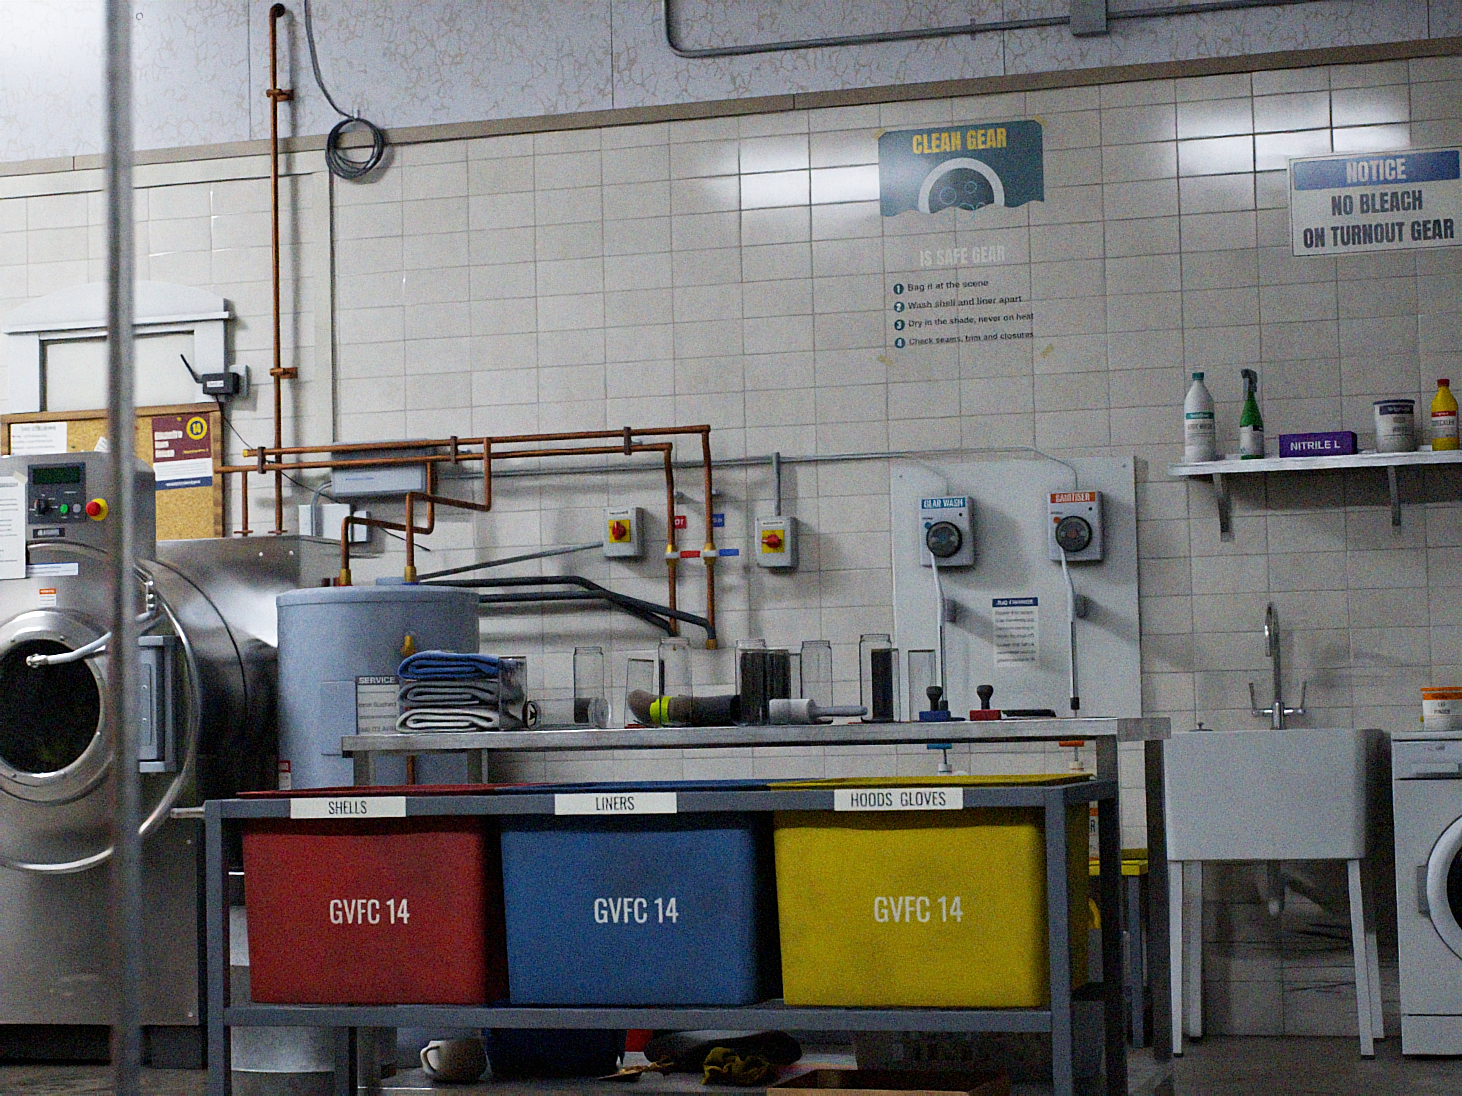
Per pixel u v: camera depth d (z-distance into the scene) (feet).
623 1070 19.082
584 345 29.198
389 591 26.109
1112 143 27.779
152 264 30.627
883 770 28.087
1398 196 26.977
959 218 28.167
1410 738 24.836
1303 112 27.278
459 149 29.698
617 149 29.214
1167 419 27.487
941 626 27.439
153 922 26.239
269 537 28.468
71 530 26.570
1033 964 15.859
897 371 28.263
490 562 28.622
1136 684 27.376
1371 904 26.210
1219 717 27.197
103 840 26.353
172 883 26.206
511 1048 19.464
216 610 27.310
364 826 16.985
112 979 8.117
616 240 29.159
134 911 8.126
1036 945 15.865
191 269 30.494
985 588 27.837
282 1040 19.761
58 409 30.828
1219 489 26.955
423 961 16.862
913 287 28.261
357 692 26.040
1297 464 26.268
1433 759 24.764
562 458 29.202
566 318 29.268
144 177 30.667
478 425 29.478
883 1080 17.102
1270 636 26.279
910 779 17.740
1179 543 27.391
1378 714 26.785
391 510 29.699
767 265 28.695
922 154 28.303
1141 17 27.765
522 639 29.217
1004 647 27.752
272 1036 19.777
